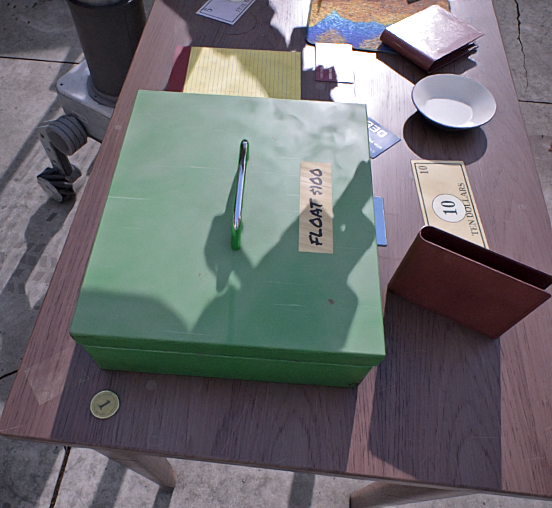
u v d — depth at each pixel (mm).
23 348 1254
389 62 670
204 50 662
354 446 407
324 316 370
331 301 377
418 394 431
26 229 1446
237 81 630
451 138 596
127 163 446
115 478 1098
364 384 434
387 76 655
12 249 1409
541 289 377
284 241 405
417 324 466
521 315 411
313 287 383
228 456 401
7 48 1885
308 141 465
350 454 403
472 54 683
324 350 356
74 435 407
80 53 1877
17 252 1404
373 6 735
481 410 424
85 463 1114
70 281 483
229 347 361
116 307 371
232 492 1088
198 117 479
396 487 755
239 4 733
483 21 724
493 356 450
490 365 446
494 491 392
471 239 518
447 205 541
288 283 384
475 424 418
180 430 411
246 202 426
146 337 359
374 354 355
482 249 396
